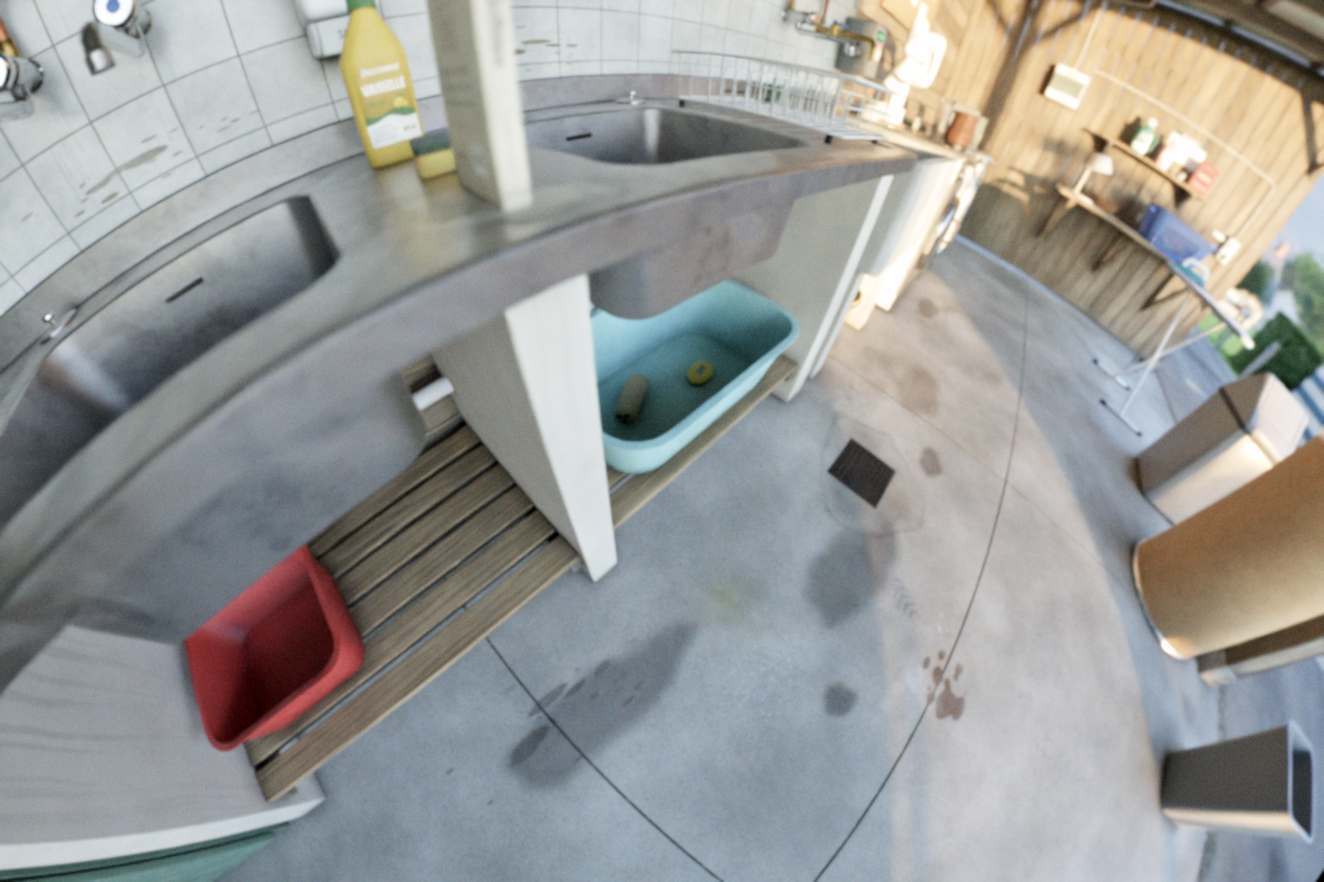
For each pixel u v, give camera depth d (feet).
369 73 0.862
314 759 1.477
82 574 0.245
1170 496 3.292
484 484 2.821
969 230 8.797
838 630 2.815
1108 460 4.141
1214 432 2.575
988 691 2.388
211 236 0.891
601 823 1.905
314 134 1.190
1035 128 5.798
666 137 2.171
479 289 0.649
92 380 0.679
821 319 3.361
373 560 2.358
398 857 1.535
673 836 1.868
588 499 1.915
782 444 3.976
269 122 1.004
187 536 0.564
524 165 0.702
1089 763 1.775
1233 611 1.521
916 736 2.234
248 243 1.021
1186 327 5.032
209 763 1.061
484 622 2.204
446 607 2.232
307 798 1.522
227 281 1.025
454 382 2.366
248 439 0.445
